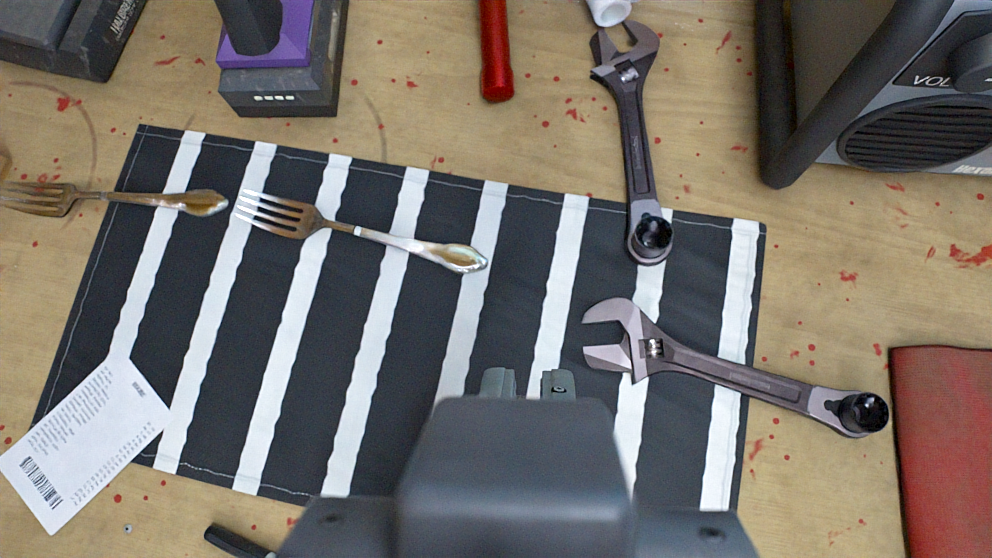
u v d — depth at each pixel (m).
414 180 0.463
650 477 0.400
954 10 0.279
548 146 0.466
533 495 0.079
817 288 0.427
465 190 0.459
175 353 0.438
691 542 0.103
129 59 0.508
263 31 0.404
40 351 0.446
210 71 0.499
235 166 0.474
